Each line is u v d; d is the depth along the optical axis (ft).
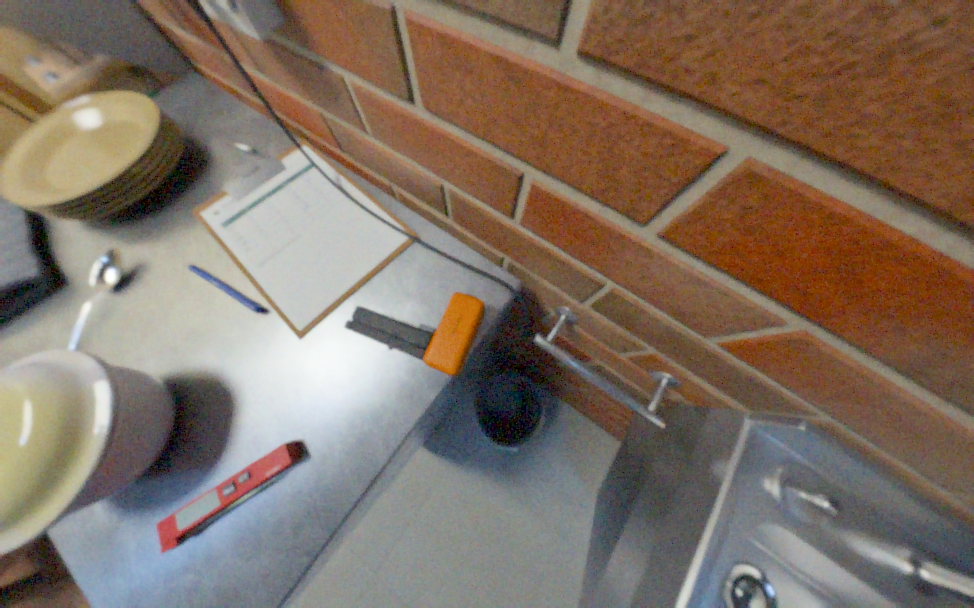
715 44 0.281
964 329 0.330
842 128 0.270
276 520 0.732
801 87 0.267
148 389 0.728
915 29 0.200
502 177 0.682
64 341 0.904
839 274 0.380
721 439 0.865
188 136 1.269
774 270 0.439
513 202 0.740
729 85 0.300
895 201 0.291
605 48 0.345
